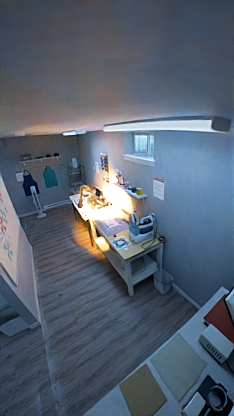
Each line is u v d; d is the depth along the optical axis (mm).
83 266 2832
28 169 4042
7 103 310
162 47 132
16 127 934
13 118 539
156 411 776
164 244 2367
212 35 109
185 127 726
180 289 2379
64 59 149
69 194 5177
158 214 2267
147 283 2572
